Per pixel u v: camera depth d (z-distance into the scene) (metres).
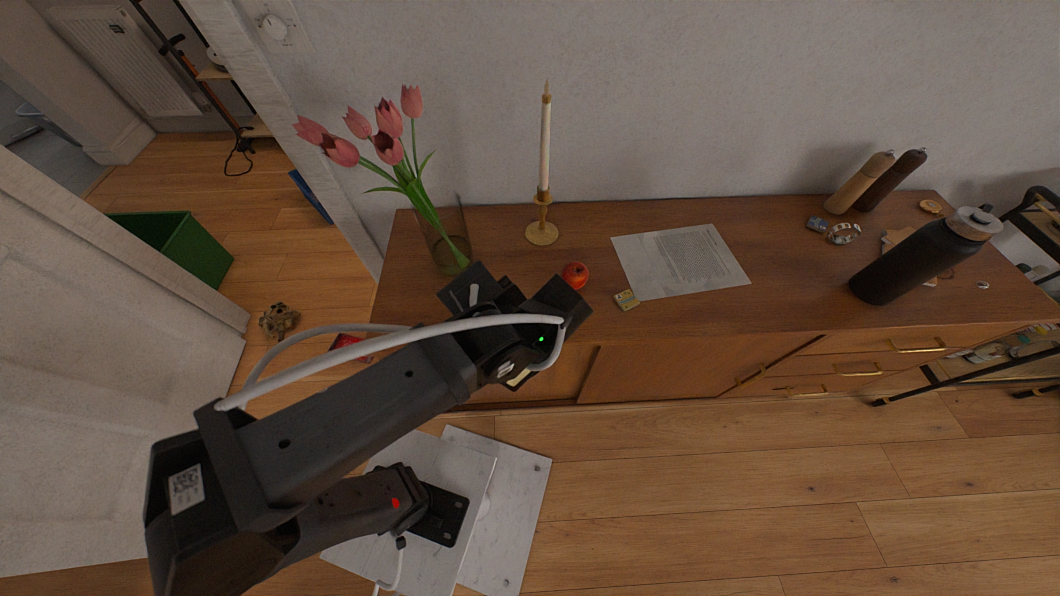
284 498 0.209
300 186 1.943
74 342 0.975
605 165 0.859
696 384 1.089
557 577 1.121
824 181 0.942
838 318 0.742
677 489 1.260
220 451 0.201
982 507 1.227
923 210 0.926
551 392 1.155
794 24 0.619
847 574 1.124
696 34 0.625
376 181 0.864
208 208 2.089
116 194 2.161
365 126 0.598
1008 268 0.818
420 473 0.599
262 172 2.281
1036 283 1.356
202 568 0.186
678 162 0.863
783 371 0.999
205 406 0.212
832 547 1.164
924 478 1.279
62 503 0.915
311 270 1.824
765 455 1.323
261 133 2.288
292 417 0.231
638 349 0.806
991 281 0.797
